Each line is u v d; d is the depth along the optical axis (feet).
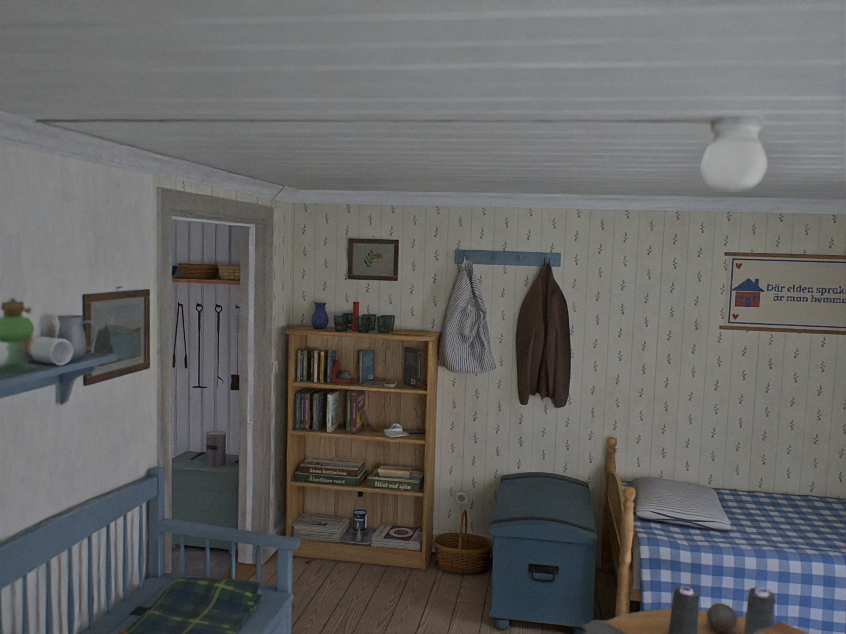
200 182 10.615
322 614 11.866
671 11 3.330
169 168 9.665
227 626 8.220
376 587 12.891
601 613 12.183
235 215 11.800
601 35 3.719
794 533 11.386
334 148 8.193
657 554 10.564
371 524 14.596
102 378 8.434
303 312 14.571
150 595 9.118
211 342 14.949
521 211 13.702
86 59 4.535
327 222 14.342
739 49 3.893
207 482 14.005
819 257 12.863
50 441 7.677
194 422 15.155
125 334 8.906
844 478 13.130
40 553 7.319
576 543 11.154
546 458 13.995
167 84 5.164
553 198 13.444
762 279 13.072
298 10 3.468
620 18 3.442
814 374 13.074
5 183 6.884
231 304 14.812
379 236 14.191
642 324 13.501
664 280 13.374
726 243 13.145
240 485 13.570
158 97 5.650
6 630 7.161
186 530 9.473
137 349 9.182
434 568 13.718
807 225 12.897
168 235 9.758
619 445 13.747
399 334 13.457
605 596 12.798
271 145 8.124
